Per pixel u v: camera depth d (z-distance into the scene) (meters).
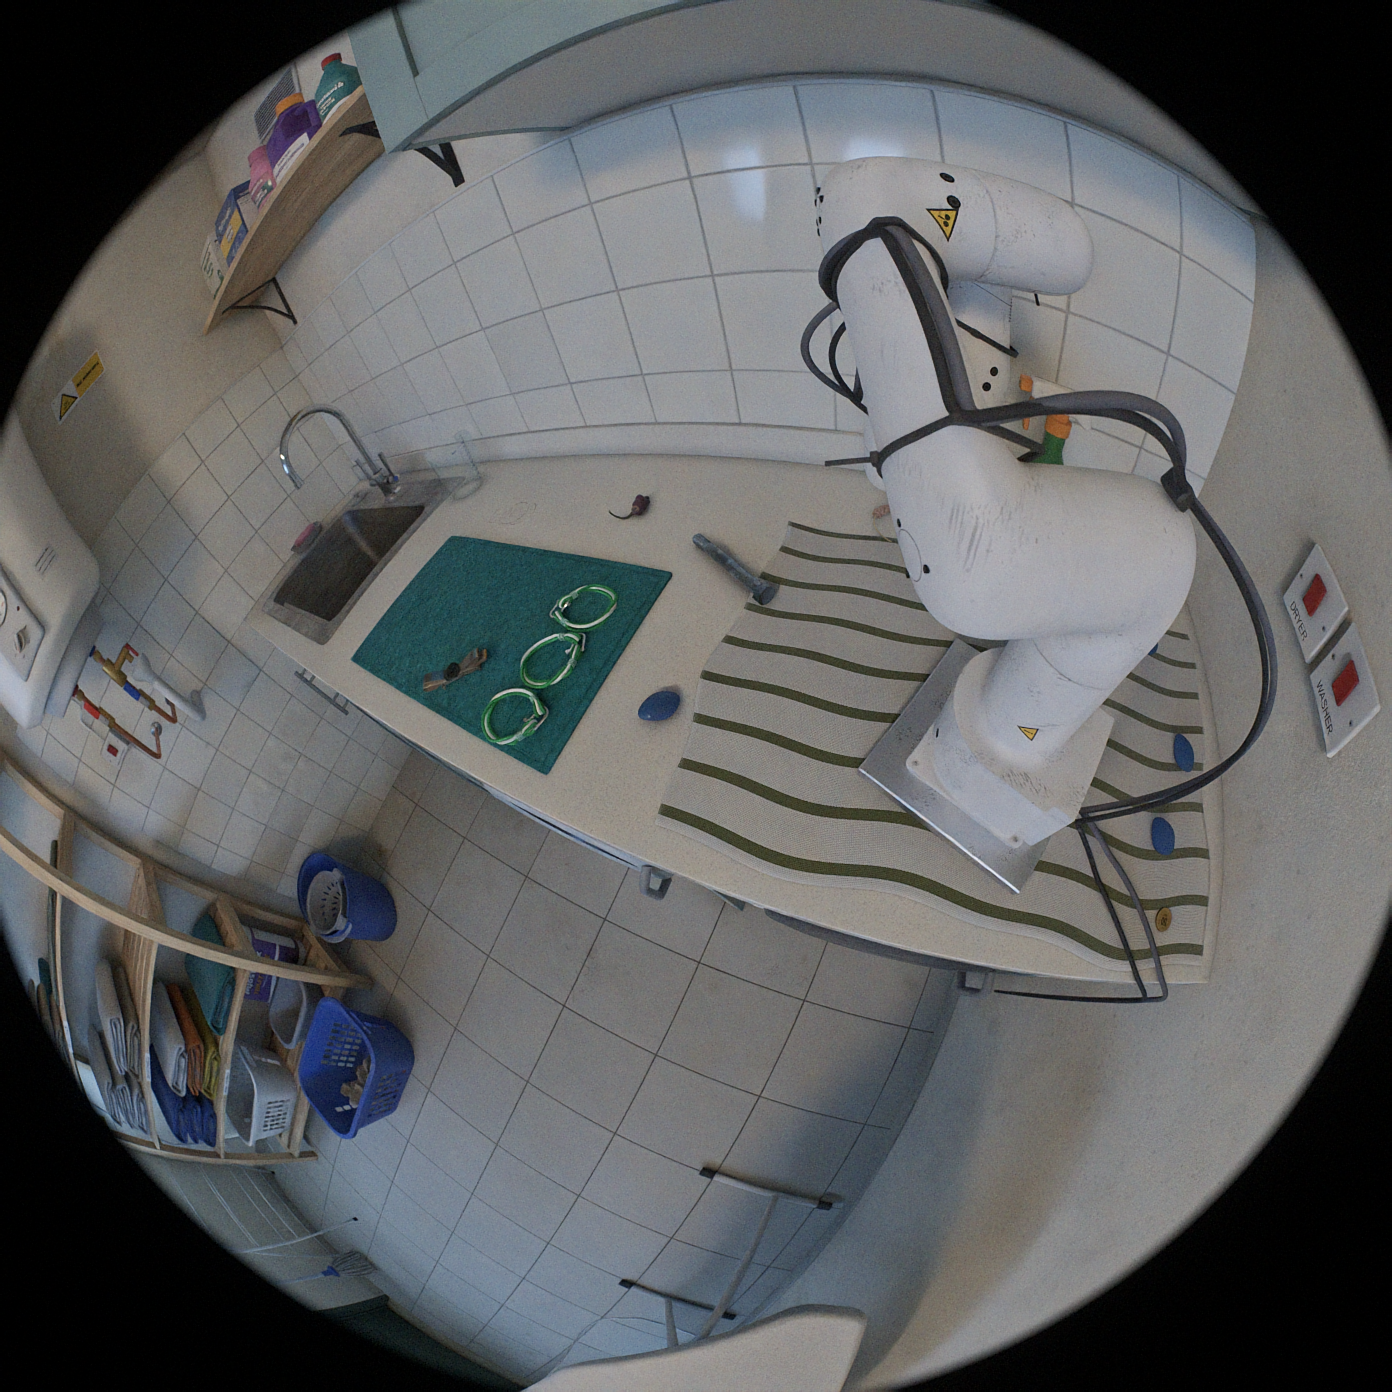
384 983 1.153
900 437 0.150
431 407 0.834
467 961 1.182
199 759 0.814
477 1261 0.462
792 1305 0.286
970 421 0.120
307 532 1.005
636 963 1.123
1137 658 0.165
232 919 0.790
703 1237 0.584
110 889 0.407
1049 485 0.132
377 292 0.557
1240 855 0.195
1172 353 0.224
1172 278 0.144
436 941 1.230
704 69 0.149
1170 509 0.117
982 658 0.325
